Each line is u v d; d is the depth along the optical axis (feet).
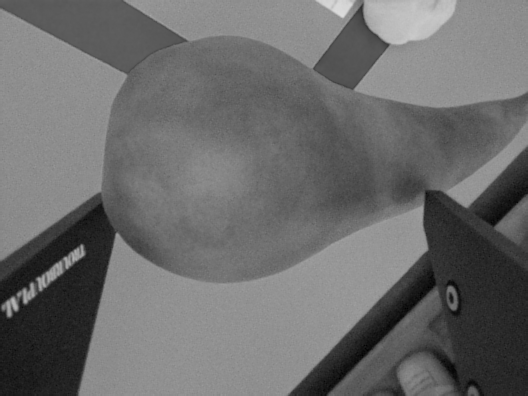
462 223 0.306
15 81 0.661
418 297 6.264
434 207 0.359
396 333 5.099
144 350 1.062
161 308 1.005
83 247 0.309
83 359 0.308
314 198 0.282
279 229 0.277
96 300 0.331
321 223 0.299
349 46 0.798
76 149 0.745
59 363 0.274
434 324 5.147
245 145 0.260
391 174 0.343
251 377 1.259
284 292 1.106
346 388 5.422
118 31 0.667
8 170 0.729
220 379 1.218
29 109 0.688
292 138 0.272
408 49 0.841
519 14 0.877
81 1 0.631
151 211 0.267
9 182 0.740
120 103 0.287
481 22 0.859
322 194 0.285
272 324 1.160
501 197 5.629
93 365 1.035
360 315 1.261
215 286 1.020
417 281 6.047
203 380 1.197
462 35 0.862
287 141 0.270
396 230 1.112
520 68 0.953
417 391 5.143
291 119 0.276
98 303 0.335
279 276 1.069
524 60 0.944
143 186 0.264
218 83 0.271
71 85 0.688
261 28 0.733
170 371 1.134
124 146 0.269
